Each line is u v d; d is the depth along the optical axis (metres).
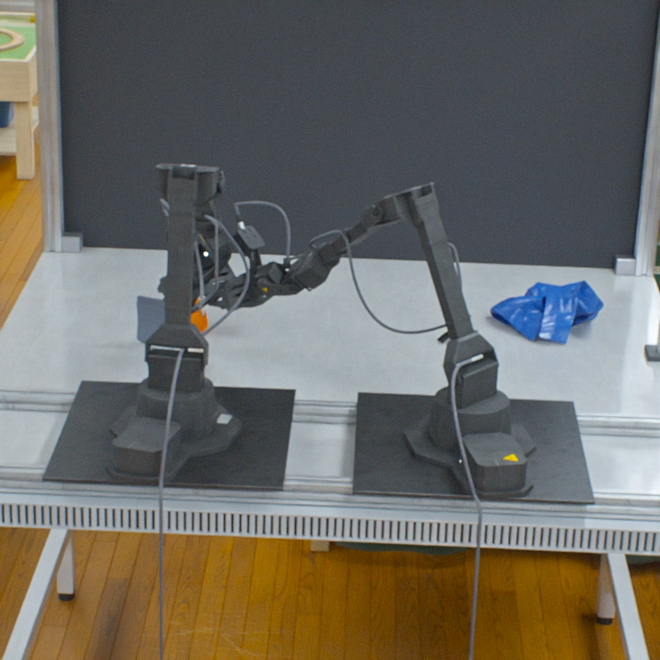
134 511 2.881
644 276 3.904
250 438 3.029
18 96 7.003
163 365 2.988
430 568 4.442
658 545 2.872
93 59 3.802
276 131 3.848
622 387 3.360
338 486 2.898
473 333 2.988
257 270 3.265
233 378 3.342
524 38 3.754
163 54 3.793
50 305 3.645
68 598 4.250
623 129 3.821
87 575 4.362
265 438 3.031
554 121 3.819
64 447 2.977
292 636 4.139
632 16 3.729
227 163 3.879
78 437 3.013
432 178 3.876
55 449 2.970
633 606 3.886
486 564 4.469
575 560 4.502
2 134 7.382
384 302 3.717
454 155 3.855
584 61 3.768
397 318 3.639
